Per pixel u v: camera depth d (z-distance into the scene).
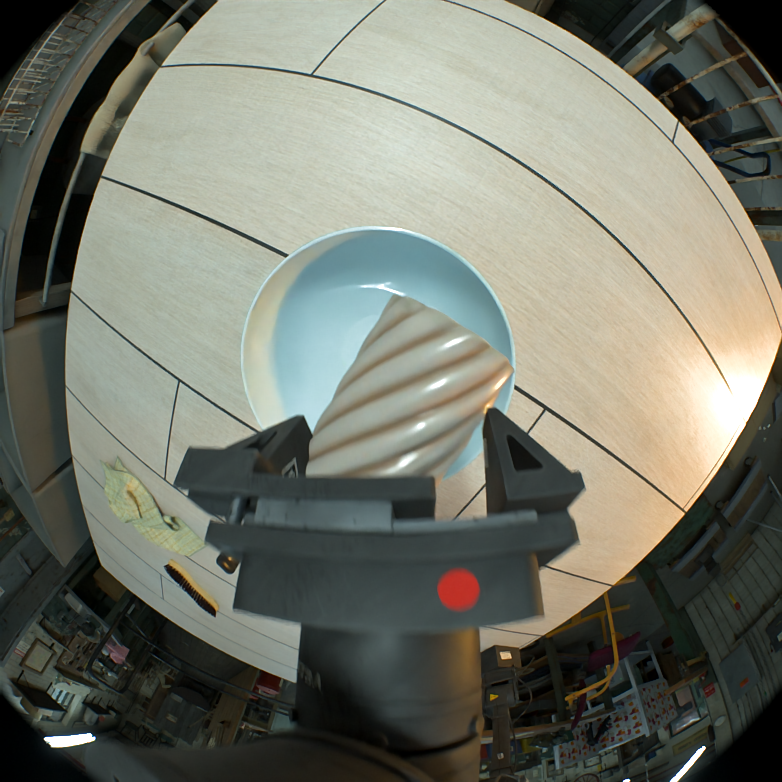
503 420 0.126
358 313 0.325
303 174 0.293
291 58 0.231
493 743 0.265
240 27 0.197
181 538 0.521
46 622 0.778
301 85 0.249
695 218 0.244
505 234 0.299
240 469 0.089
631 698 1.357
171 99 0.245
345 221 0.309
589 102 0.219
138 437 0.441
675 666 1.933
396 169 0.285
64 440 0.612
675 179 0.232
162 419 0.420
